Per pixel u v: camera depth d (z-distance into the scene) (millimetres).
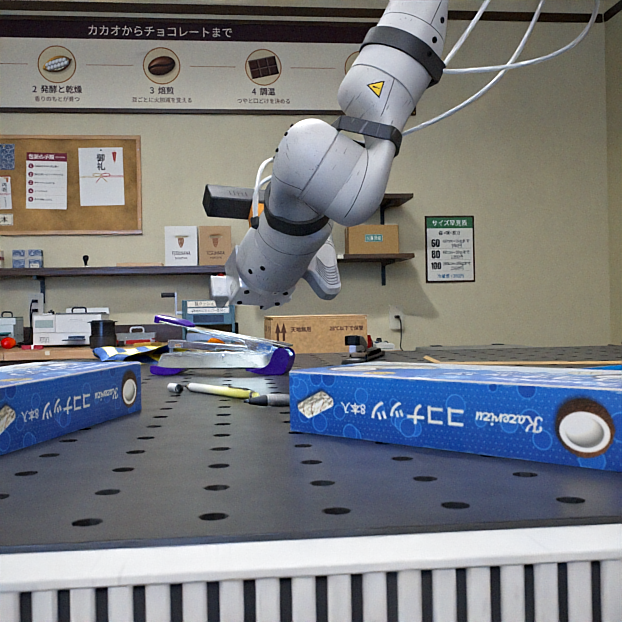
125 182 3724
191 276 3769
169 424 578
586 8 3994
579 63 3989
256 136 3805
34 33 3676
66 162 3693
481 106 3931
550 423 406
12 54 3664
